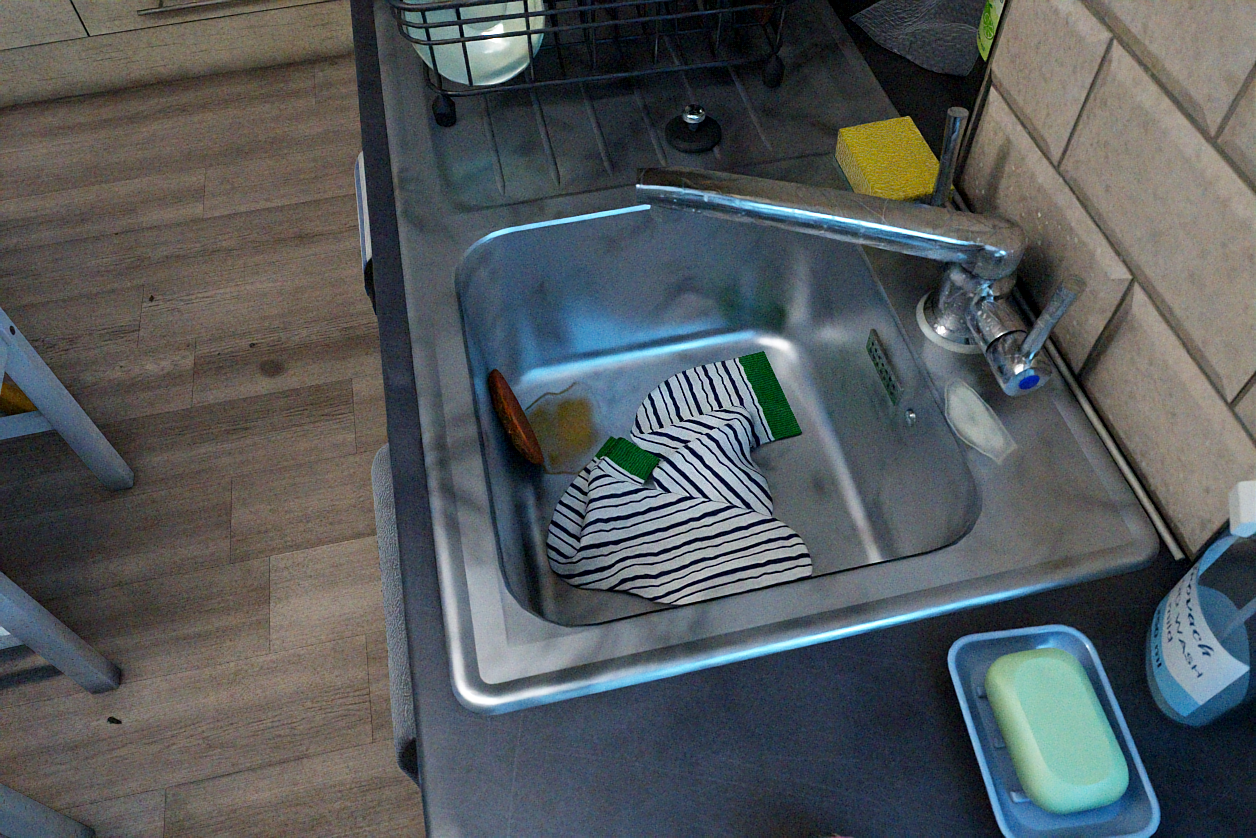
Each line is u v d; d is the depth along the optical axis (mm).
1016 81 652
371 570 1594
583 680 536
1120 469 613
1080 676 500
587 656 546
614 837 492
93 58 2318
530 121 845
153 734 1440
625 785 507
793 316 868
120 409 1802
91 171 2209
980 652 537
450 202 774
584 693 535
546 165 810
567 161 812
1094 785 468
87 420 1568
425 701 535
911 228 603
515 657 547
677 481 792
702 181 590
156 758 1419
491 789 507
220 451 1741
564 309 828
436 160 803
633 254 798
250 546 1625
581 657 546
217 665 1502
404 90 860
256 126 2291
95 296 1975
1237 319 495
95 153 2247
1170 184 525
